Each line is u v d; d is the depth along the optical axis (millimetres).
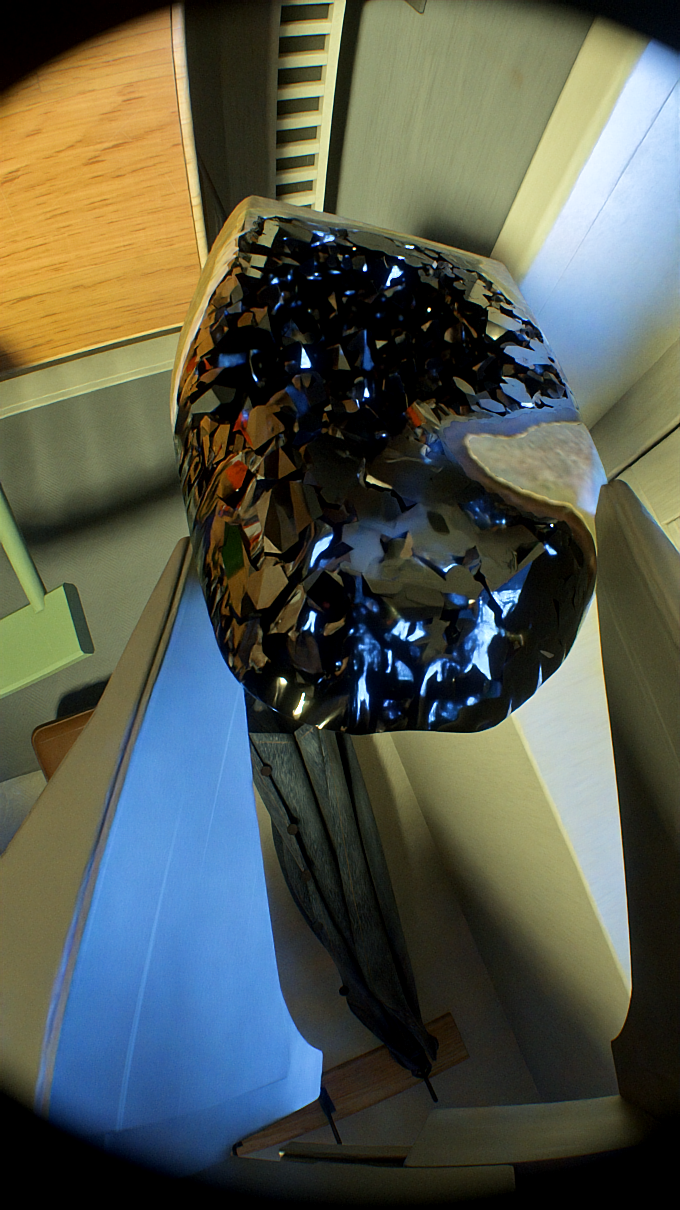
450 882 1053
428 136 303
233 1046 70
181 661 68
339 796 901
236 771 81
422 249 119
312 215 111
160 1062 53
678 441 405
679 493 422
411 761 1002
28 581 511
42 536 1109
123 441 1191
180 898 62
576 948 531
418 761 944
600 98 159
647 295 292
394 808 1077
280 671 52
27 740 1003
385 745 1106
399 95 311
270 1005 85
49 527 1116
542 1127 80
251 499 59
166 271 276
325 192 475
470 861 837
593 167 186
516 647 61
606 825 482
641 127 171
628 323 317
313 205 411
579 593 69
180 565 72
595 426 481
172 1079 55
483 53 232
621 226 226
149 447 1196
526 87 219
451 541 60
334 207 469
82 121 184
